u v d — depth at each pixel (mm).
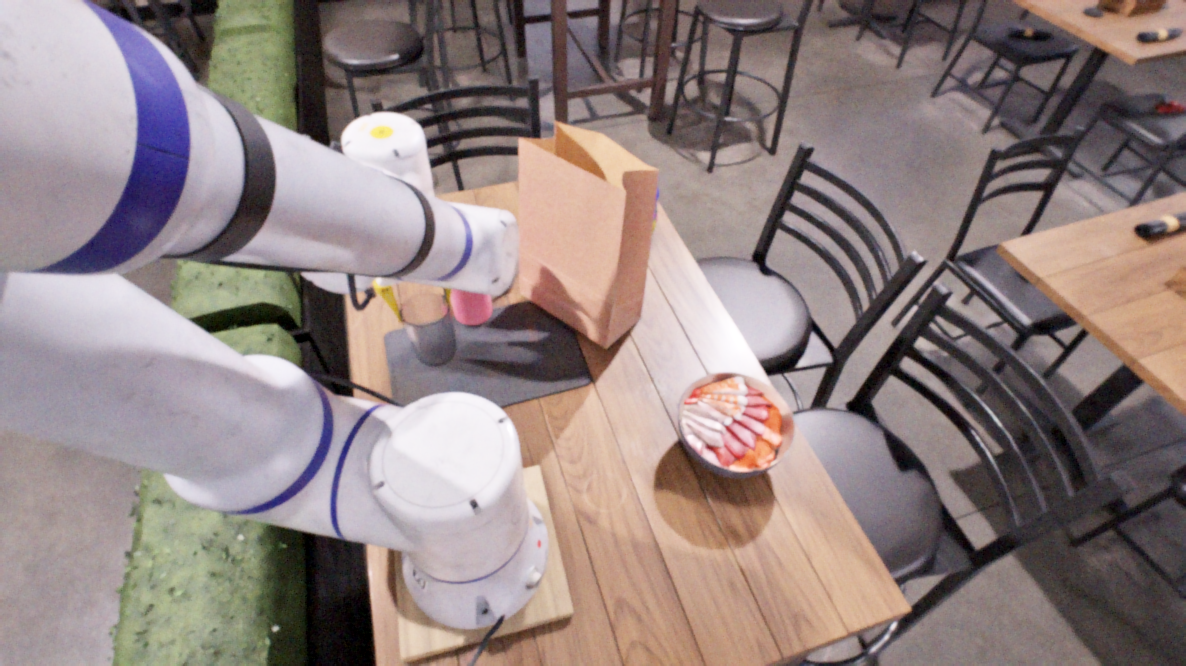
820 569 869
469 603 759
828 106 3727
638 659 789
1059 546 1967
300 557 1379
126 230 239
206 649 1136
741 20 2731
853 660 1468
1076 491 2094
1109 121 2897
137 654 1134
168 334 436
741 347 1131
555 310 1150
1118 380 1897
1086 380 2405
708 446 927
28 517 1959
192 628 1155
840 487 1257
